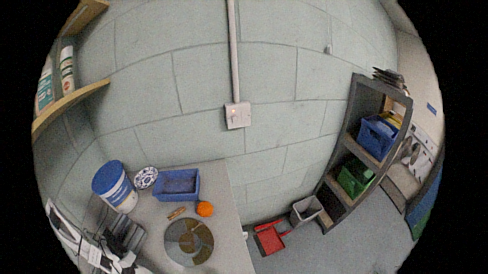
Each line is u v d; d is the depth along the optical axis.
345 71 0.477
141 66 0.306
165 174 0.444
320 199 1.039
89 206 0.203
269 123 0.534
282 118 0.536
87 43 0.139
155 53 0.301
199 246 0.255
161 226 0.293
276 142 0.597
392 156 0.304
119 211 0.276
